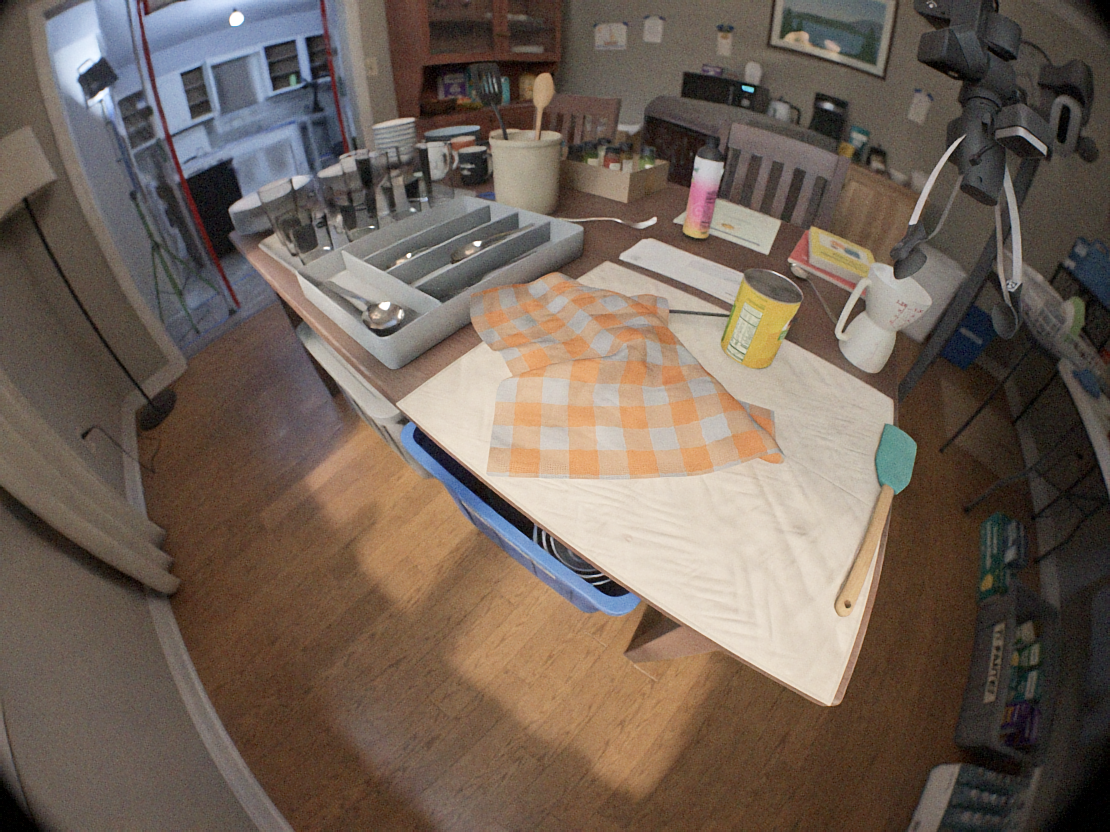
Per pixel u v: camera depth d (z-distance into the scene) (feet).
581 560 3.212
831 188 2.672
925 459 3.778
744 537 0.945
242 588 2.799
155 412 4.270
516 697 2.417
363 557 3.199
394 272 1.715
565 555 3.182
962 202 4.143
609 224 2.381
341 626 2.715
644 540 0.958
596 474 1.099
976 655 1.796
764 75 5.518
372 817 1.564
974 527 2.939
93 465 2.506
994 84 0.391
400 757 1.984
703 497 1.041
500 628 2.824
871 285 1.251
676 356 1.384
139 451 3.800
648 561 0.916
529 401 1.266
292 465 3.872
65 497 1.538
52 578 1.093
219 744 1.587
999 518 2.575
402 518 3.511
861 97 4.491
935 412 4.371
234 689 2.087
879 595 2.690
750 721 2.129
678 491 1.058
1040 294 2.433
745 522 0.977
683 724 2.198
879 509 0.920
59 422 2.090
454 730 2.196
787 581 0.842
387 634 2.718
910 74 3.471
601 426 1.207
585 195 2.813
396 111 5.994
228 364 5.128
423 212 2.193
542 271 1.830
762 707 2.197
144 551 2.368
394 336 1.311
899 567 2.847
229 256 8.465
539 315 1.633
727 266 2.029
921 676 1.971
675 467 1.109
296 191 2.734
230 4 5.320
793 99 5.479
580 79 8.159
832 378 1.387
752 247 2.244
